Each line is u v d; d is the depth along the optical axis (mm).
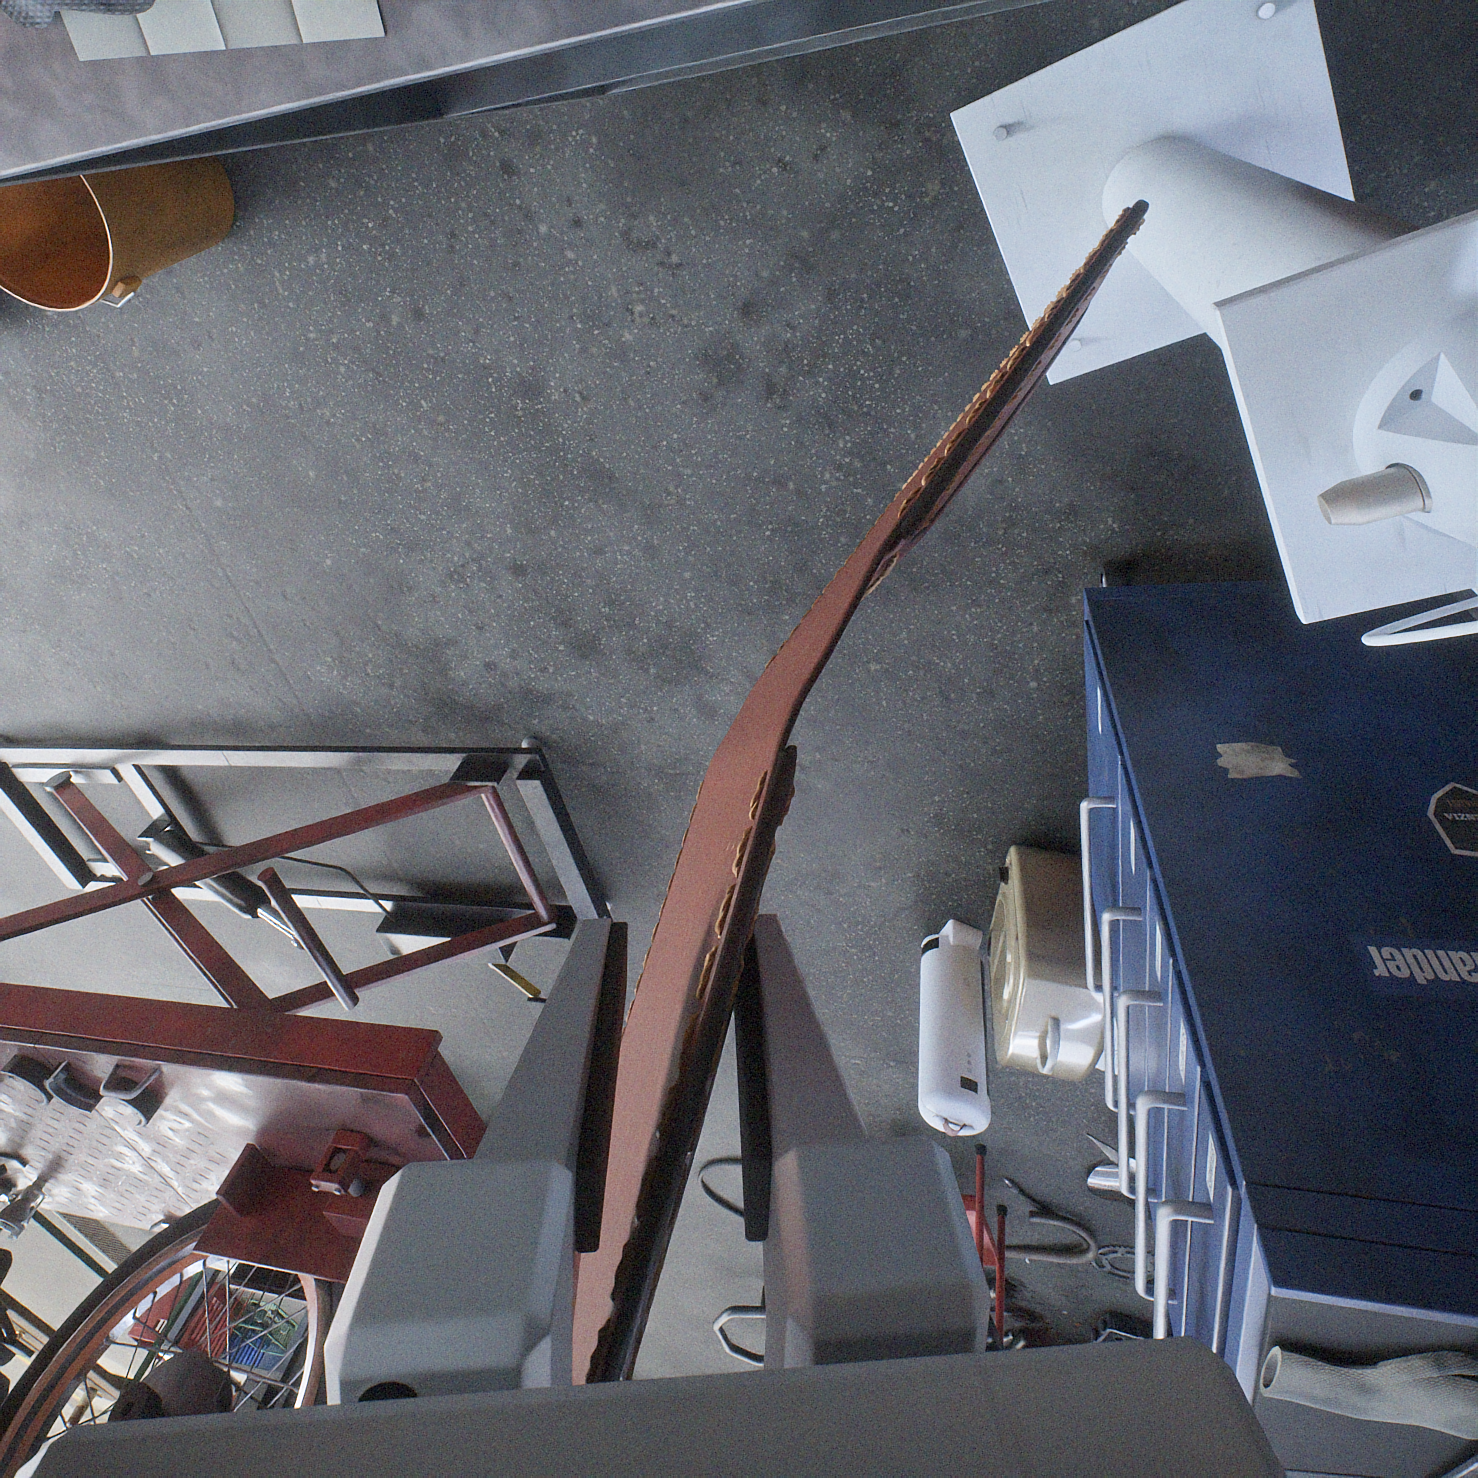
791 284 1207
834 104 1084
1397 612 1036
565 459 1426
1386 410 407
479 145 1200
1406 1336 567
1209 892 758
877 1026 2030
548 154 1187
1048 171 1061
